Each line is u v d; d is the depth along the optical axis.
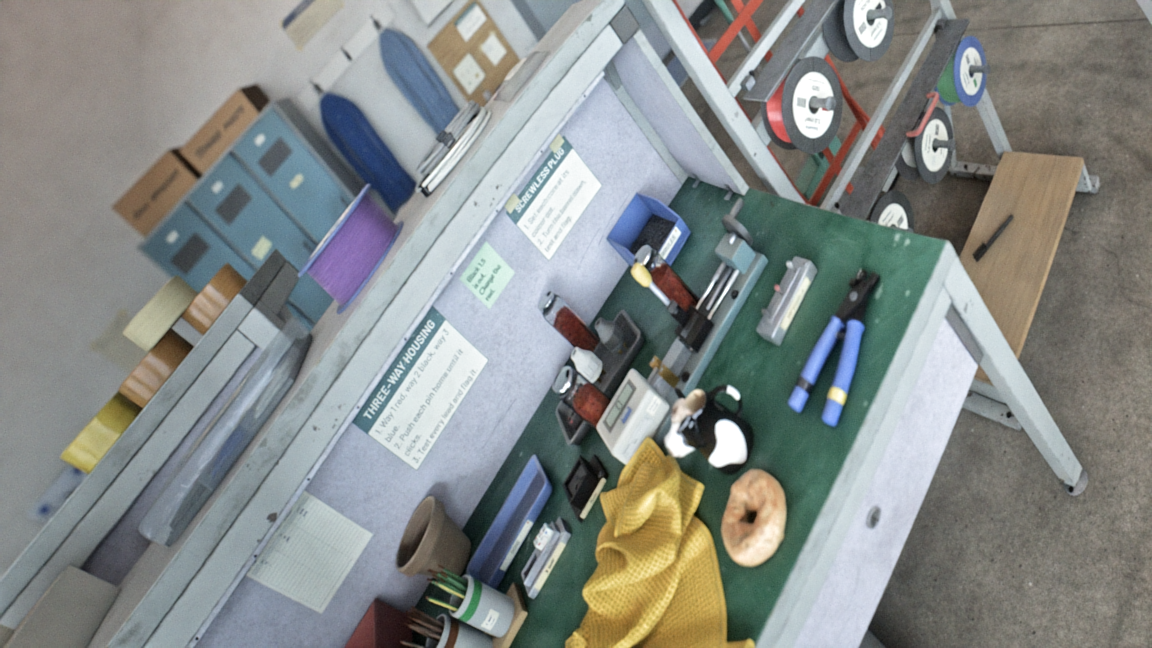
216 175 1.708
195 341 1.750
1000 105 2.096
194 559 0.321
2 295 1.133
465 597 0.504
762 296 0.801
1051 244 1.407
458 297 0.774
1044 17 2.324
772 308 0.740
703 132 0.945
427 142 2.912
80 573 0.307
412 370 0.696
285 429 0.413
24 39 1.239
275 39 2.173
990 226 1.548
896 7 3.032
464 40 3.122
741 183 1.005
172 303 0.503
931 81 1.338
